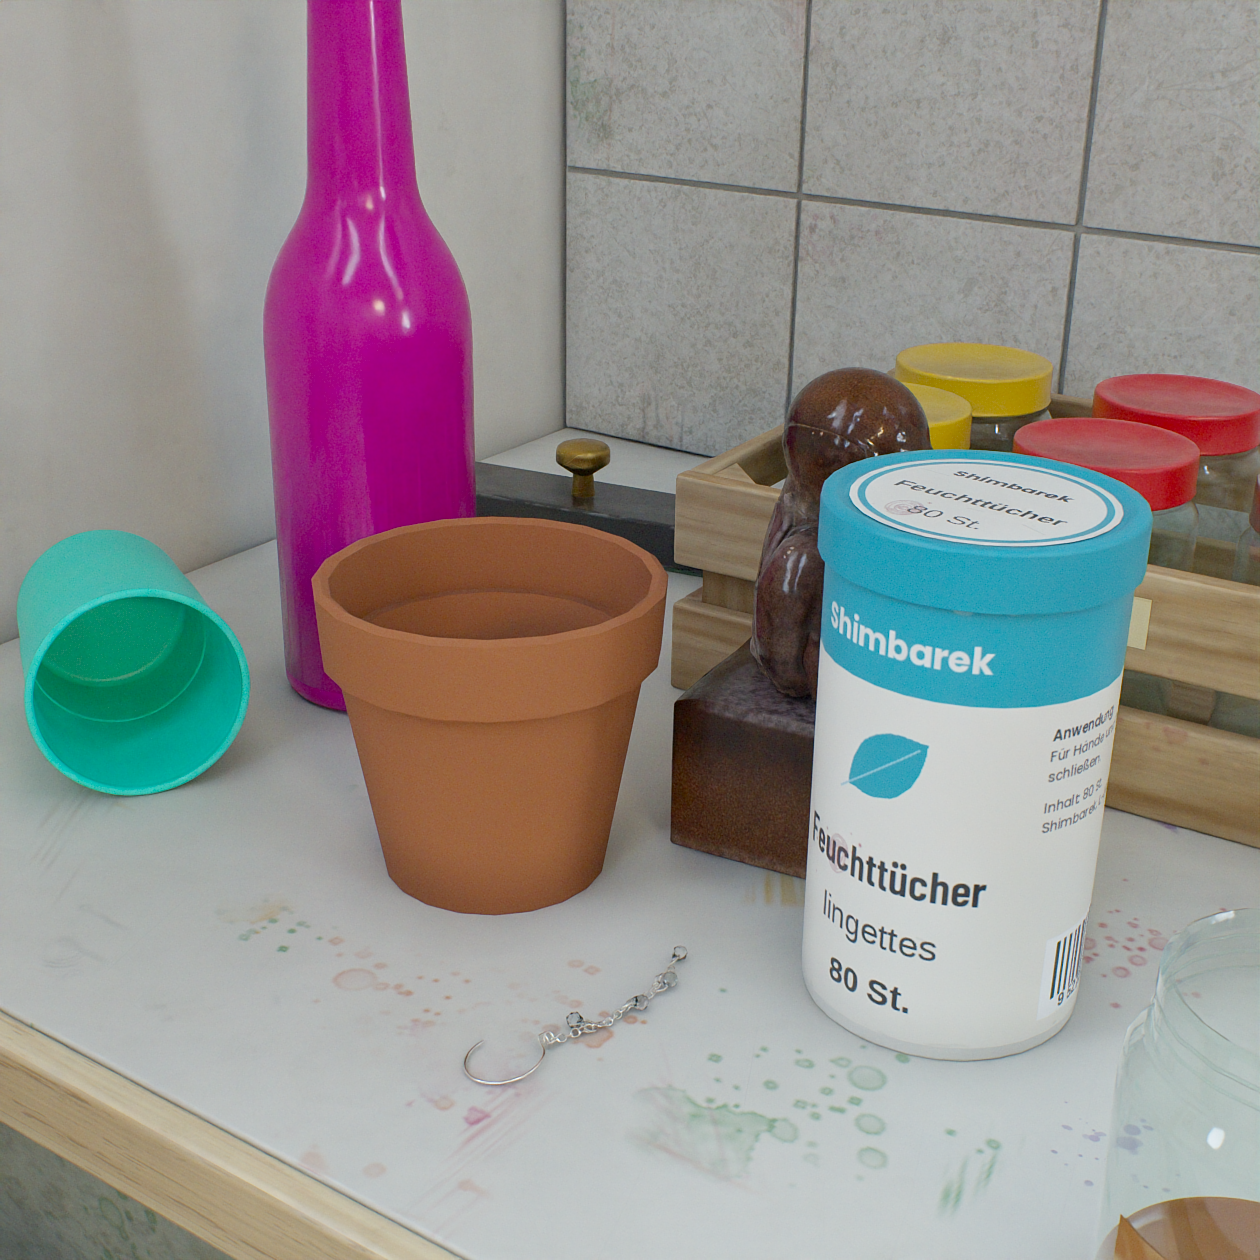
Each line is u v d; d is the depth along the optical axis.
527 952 0.528
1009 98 0.823
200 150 0.766
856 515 0.443
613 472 0.961
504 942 0.532
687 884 0.565
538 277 0.989
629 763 0.642
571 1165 0.440
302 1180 0.433
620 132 0.950
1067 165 0.817
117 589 0.595
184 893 0.555
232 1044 0.484
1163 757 0.598
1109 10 0.785
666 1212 0.425
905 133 0.857
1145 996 0.511
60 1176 0.537
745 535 0.660
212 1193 0.443
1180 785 0.598
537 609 0.590
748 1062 0.480
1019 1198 0.431
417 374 0.627
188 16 0.743
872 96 0.861
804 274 0.914
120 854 0.577
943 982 0.471
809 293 0.915
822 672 0.474
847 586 0.451
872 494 0.462
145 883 0.561
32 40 0.684
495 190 0.939
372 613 0.572
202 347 0.793
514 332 0.982
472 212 0.928
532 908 0.548
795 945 0.533
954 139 0.844
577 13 0.942
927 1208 0.428
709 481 0.662
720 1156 0.444
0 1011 0.497
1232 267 0.789
